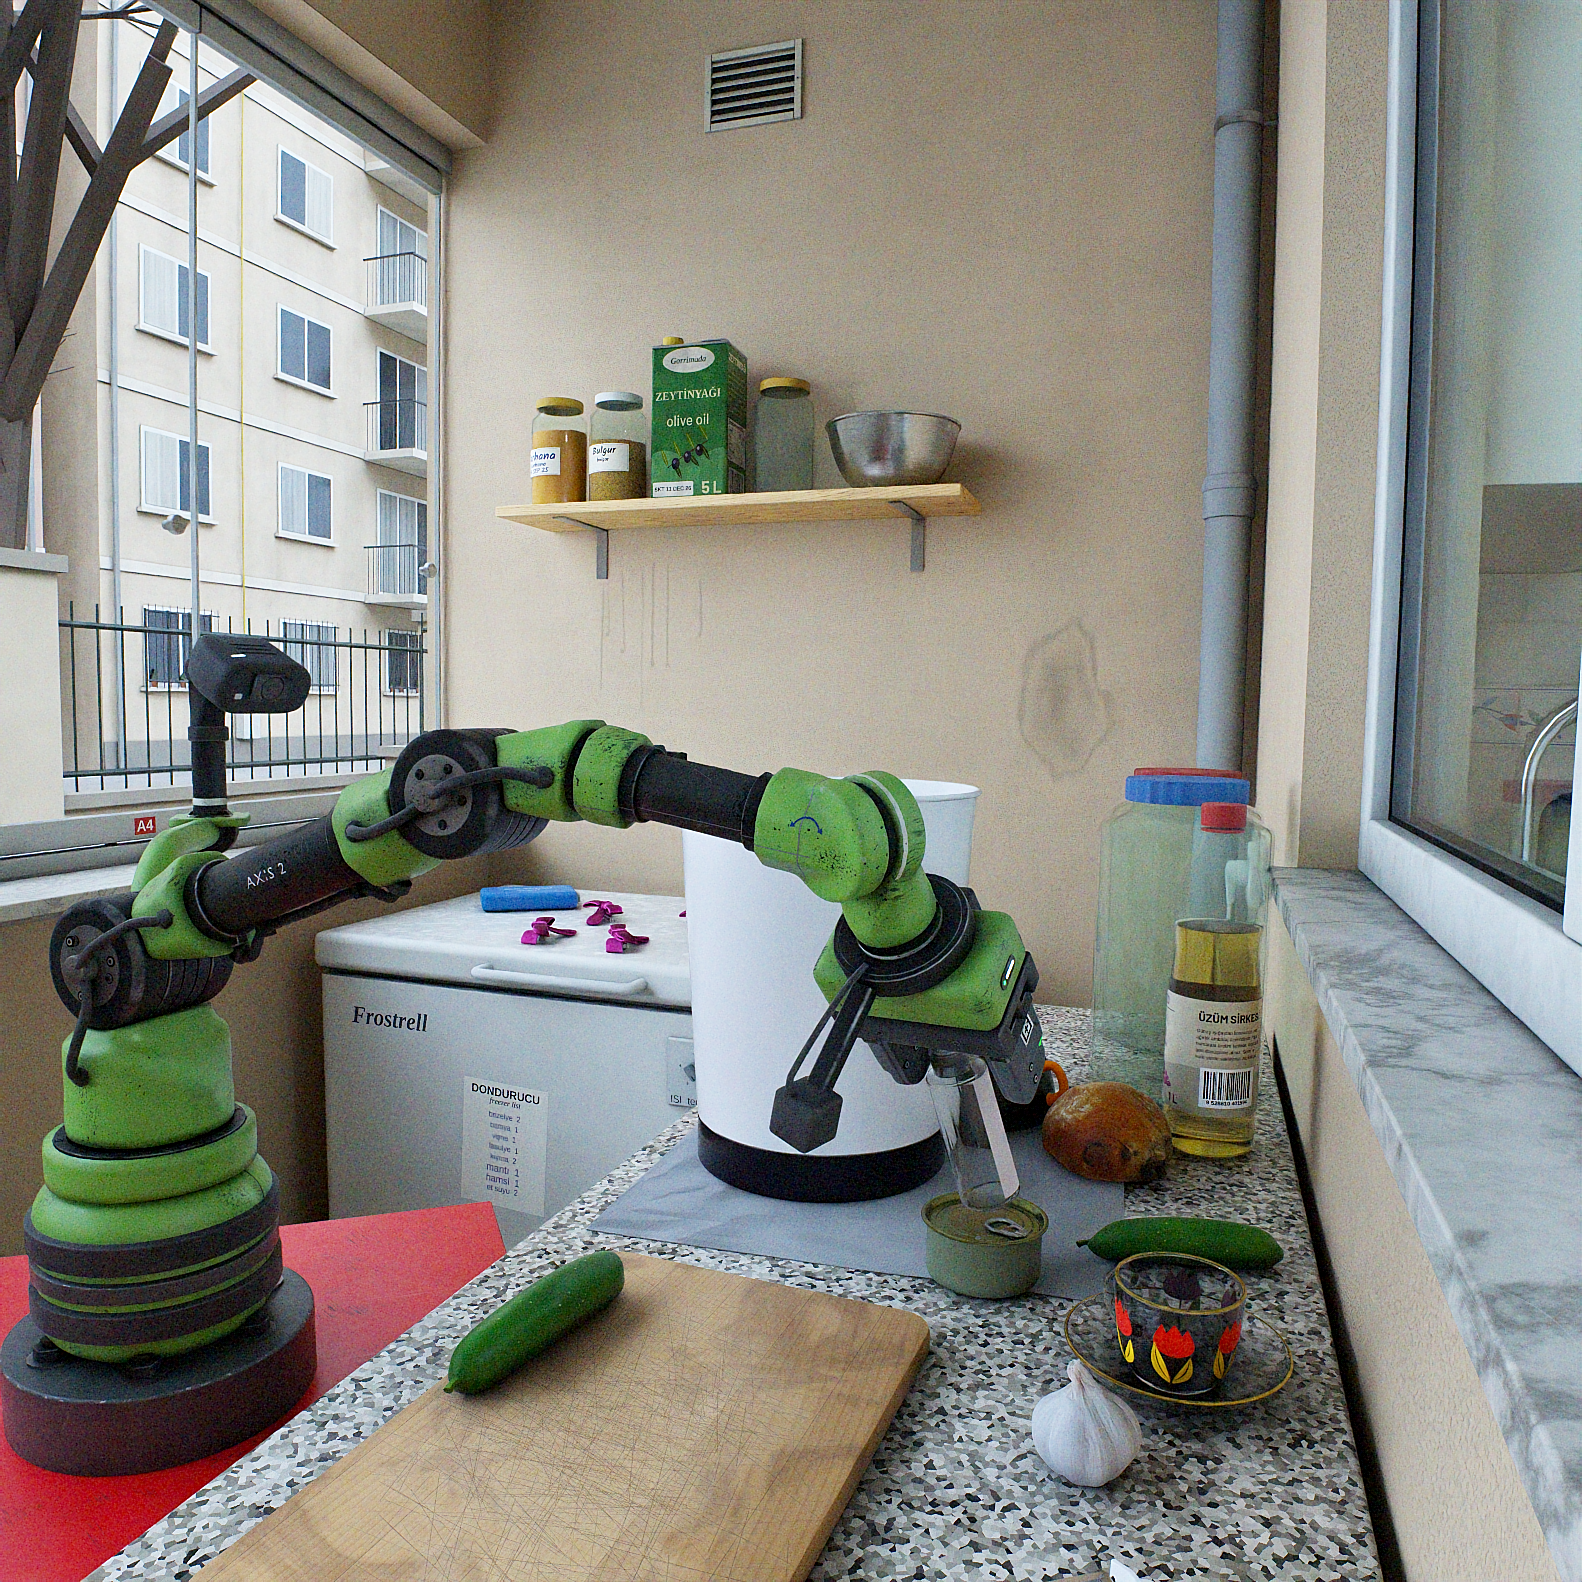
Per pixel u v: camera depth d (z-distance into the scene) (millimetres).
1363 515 1129
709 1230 805
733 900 841
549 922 1896
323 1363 743
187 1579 465
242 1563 455
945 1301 713
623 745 551
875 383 2183
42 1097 1539
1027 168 2063
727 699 2327
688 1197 859
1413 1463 491
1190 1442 572
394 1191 1875
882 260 2160
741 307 2256
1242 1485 538
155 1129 654
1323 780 1160
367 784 600
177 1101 661
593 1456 532
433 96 2229
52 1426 620
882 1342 636
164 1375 643
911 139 2125
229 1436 651
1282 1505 524
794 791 522
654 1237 793
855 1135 844
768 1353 623
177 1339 650
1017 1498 530
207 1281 656
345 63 2087
